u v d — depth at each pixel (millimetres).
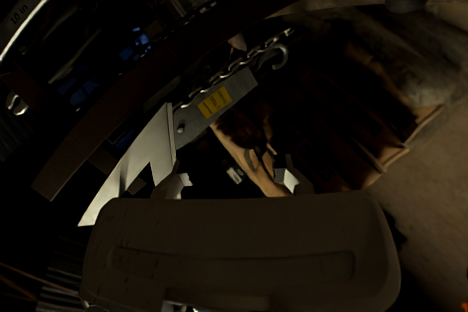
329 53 985
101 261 93
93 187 3648
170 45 186
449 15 394
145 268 91
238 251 91
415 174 1146
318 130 724
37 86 172
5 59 135
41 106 186
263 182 748
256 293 75
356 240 82
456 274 990
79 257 2256
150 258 96
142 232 106
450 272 1067
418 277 1716
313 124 742
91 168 4028
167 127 218
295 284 76
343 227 89
